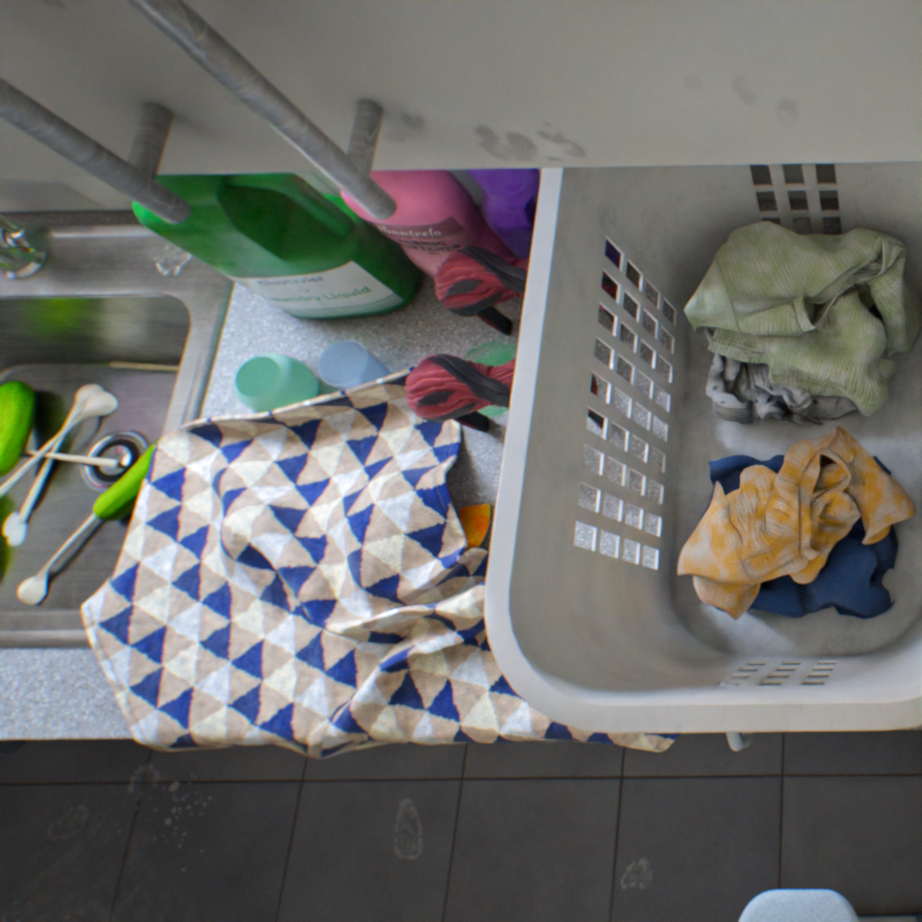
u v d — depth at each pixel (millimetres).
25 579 1015
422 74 324
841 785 1617
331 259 819
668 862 1580
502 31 303
